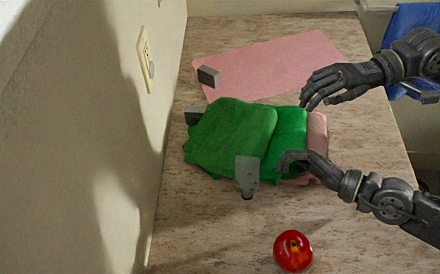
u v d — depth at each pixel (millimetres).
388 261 711
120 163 588
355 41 1143
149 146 769
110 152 544
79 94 443
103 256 514
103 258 514
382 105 967
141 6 715
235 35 1206
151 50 791
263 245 749
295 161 792
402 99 1549
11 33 239
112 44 556
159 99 863
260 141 846
